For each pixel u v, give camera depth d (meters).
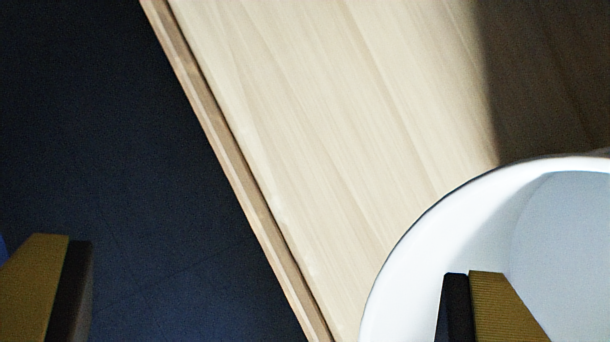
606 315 0.420
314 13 0.423
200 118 0.434
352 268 0.436
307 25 0.424
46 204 1.416
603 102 0.415
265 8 0.425
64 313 0.134
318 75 0.427
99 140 1.395
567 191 0.415
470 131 0.422
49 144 1.404
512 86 0.418
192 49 0.434
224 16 0.428
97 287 1.423
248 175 0.436
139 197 1.399
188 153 1.383
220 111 0.436
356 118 0.427
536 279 0.421
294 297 0.438
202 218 1.392
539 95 0.417
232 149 0.434
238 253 1.393
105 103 1.387
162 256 1.406
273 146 0.433
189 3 0.429
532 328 0.138
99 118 1.391
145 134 1.386
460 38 0.418
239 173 0.435
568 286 0.420
